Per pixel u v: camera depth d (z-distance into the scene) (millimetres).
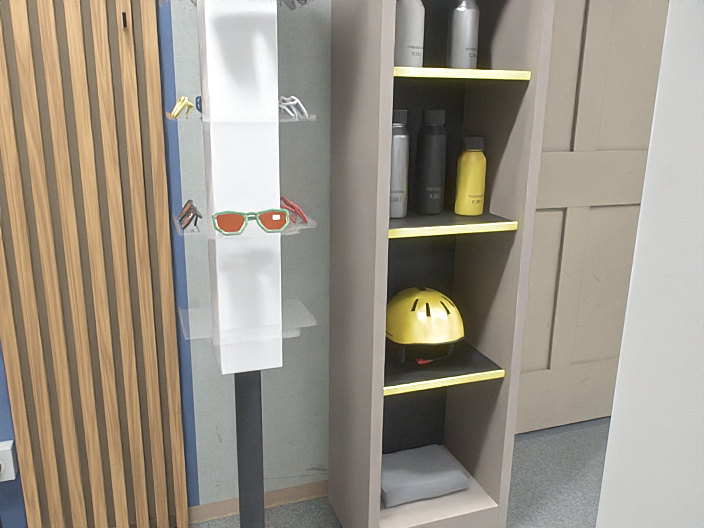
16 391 1415
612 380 2267
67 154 1326
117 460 1539
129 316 1459
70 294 1401
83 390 1466
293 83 1496
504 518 1635
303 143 1542
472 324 1675
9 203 1313
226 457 1691
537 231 2000
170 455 1608
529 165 1383
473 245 1639
